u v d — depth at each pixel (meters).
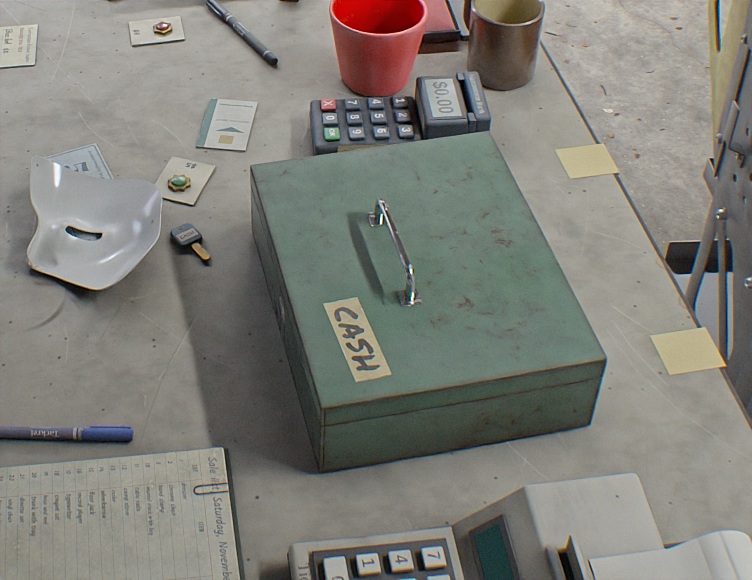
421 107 1.344
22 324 1.206
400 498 1.031
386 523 1.013
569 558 0.886
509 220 1.146
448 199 1.173
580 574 0.861
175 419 1.109
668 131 2.495
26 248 1.286
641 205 2.336
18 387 1.146
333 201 1.180
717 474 1.023
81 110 1.456
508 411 1.038
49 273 1.246
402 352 1.035
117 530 1.006
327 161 1.224
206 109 1.444
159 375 1.148
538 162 1.341
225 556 0.982
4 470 1.058
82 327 1.199
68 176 1.330
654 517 0.997
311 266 1.117
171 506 1.021
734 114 1.655
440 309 1.068
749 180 1.677
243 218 1.302
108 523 1.012
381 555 0.952
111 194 1.319
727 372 1.767
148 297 1.224
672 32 2.752
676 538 0.980
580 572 0.861
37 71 1.519
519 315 1.057
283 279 1.108
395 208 1.168
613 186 1.304
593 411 1.058
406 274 1.066
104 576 0.974
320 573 0.943
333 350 1.041
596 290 1.194
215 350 1.168
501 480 1.037
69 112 1.454
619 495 0.928
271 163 1.227
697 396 1.088
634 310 1.171
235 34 1.554
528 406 1.038
